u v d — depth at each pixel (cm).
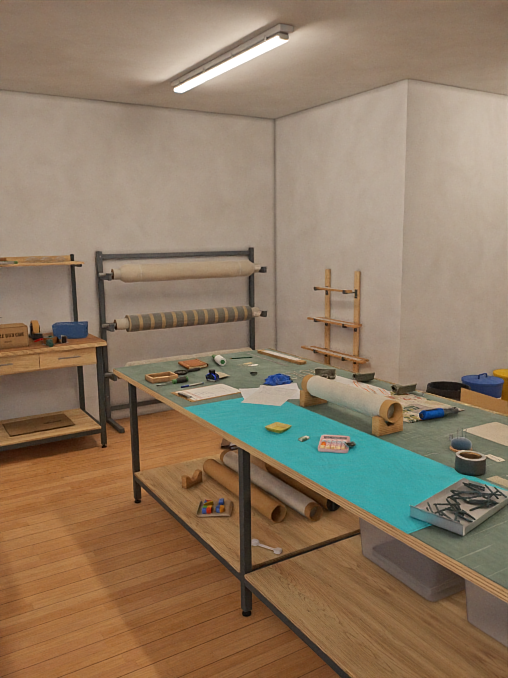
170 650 254.4
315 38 364.7
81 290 540.6
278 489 342.5
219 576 309.1
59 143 512.9
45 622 273.8
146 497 403.4
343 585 262.3
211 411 286.8
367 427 261.1
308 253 593.3
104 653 253.0
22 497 405.5
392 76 455.3
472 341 547.2
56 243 523.4
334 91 501.3
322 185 564.0
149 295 575.3
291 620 240.6
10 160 494.8
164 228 573.6
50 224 518.5
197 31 349.8
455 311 529.3
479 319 547.9
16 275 509.9
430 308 512.1
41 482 429.9
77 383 550.8
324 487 200.7
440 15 328.4
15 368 452.9
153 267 542.9
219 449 492.1
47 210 515.5
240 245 619.7
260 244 632.1
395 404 253.7
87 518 374.3
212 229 600.3
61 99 508.7
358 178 521.1
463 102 497.6
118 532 356.2
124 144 542.1
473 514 179.0
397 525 173.1
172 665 245.5
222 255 610.4
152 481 375.4
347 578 267.5
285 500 335.3
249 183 614.8
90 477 437.8
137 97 515.1
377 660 216.0
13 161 496.0
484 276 543.0
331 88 490.8
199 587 299.7
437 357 525.6
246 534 269.4
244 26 342.3
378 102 491.6
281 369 374.9
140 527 362.0
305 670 241.9
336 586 261.6
